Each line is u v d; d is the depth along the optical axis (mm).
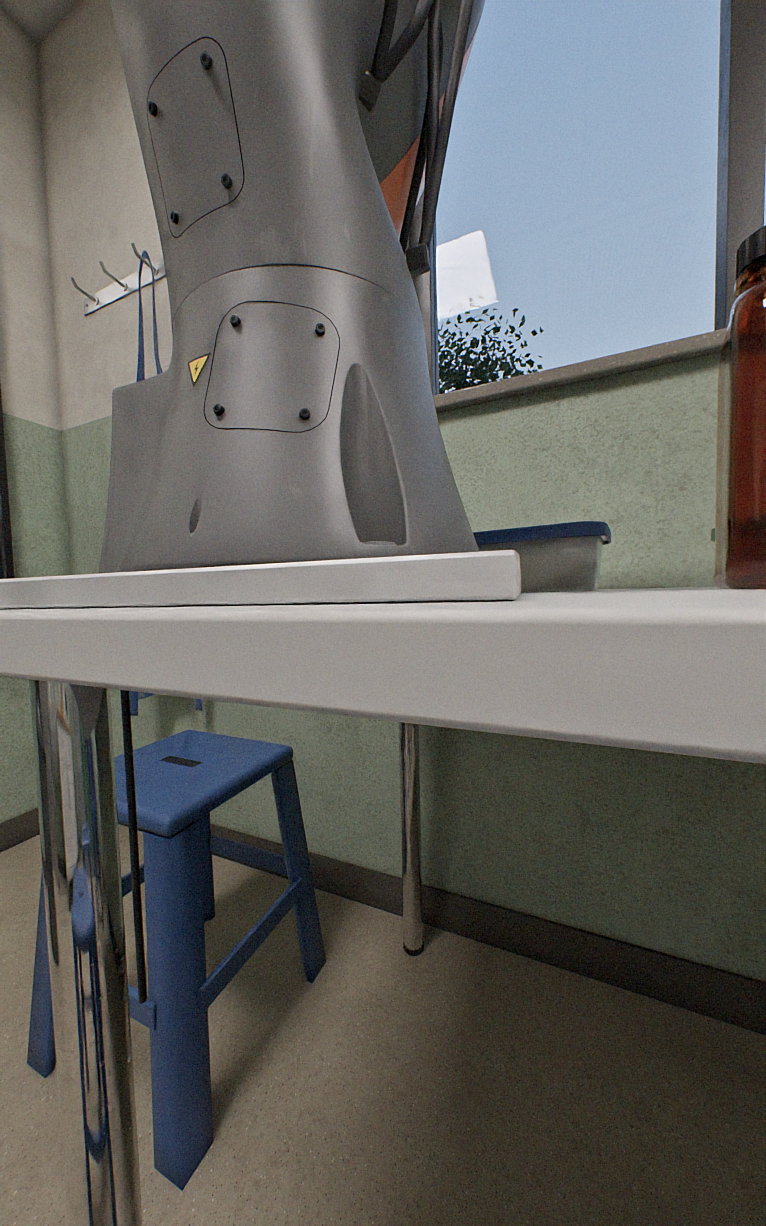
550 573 439
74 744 239
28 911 967
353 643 90
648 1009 707
